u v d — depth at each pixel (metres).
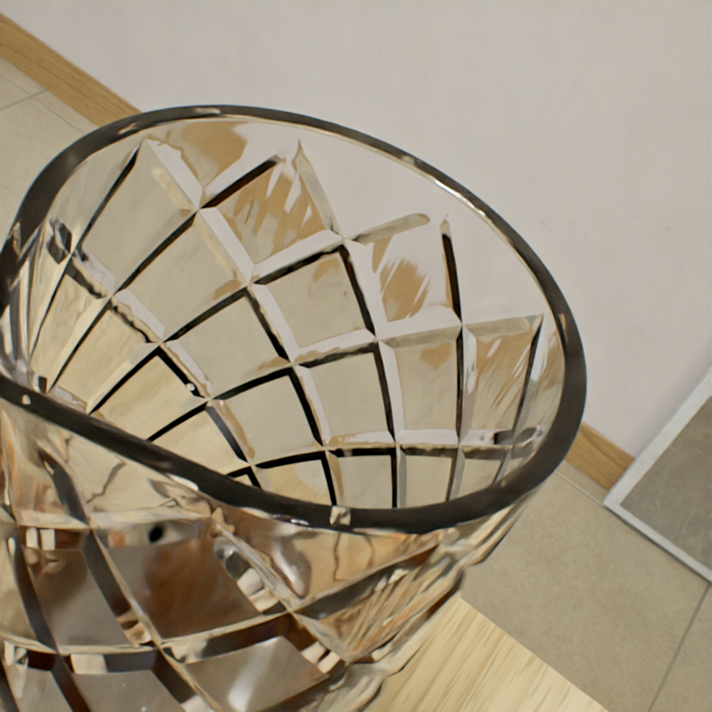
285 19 1.534
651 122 1.319
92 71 1.791
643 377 1.503
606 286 1.464
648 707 1.381
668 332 1.447
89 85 1.800
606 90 1.330
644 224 1.390
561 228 1.458
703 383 1.398
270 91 1.611
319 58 1.535
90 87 1.801
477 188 1.499
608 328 1.495
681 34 1.249
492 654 0.314
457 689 0.303
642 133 1.332
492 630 0.320
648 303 1.442
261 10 1.549
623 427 1.562
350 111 1.551
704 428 1.429
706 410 1.414
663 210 1.366
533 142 1.418
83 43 1.771
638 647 1.442
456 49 1.413
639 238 1.403
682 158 1.320
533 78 1.374
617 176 1.378
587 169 1.395
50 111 1.826
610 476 1.609
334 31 1.500
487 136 1.451
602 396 1.556
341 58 1.515
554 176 1.426
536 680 0.313
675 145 1.317
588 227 1.435
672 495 1.510
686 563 1.576
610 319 1.486
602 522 1.578
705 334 1.419
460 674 0.306
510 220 1.495
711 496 1.476
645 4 1.254
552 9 1.317
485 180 1.486
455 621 0.318
